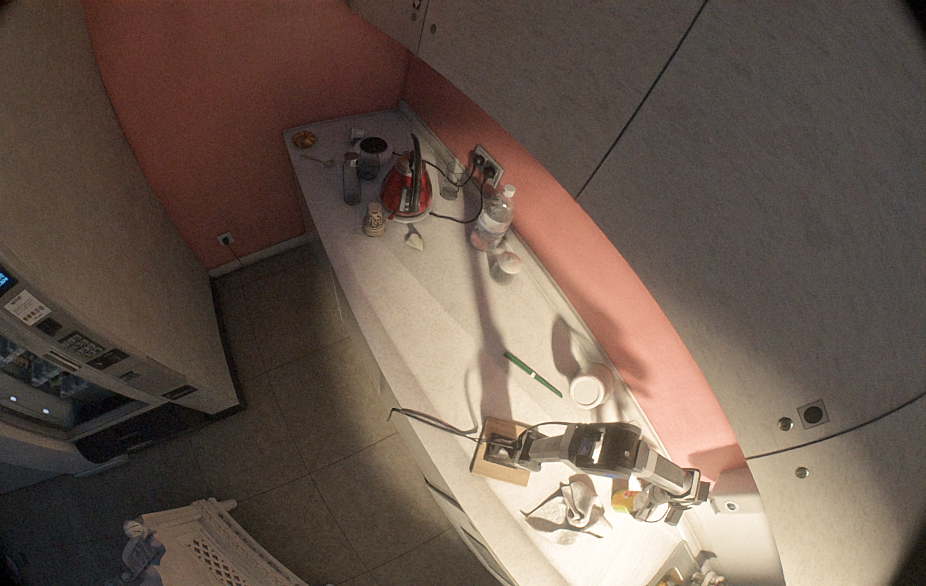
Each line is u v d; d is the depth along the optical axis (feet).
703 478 2.121
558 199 2.848
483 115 3.240
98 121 1.456
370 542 3.778
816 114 0.408
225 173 3.844
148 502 2.788
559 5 1.006
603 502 2.342
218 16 1.980
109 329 1.469
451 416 2.540
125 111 2.007
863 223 0.368
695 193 0.930
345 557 3.531
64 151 0.974
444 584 3.591
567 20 1.023
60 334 1.007
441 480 2.898
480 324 3.067
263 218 5.078
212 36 2.138
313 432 4.521
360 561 3.553
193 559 1.574
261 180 4.400
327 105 3.998
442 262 3.342
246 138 3.624
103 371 1.568
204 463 3.632
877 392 0.328
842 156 0.377
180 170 3.251
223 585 1.584
